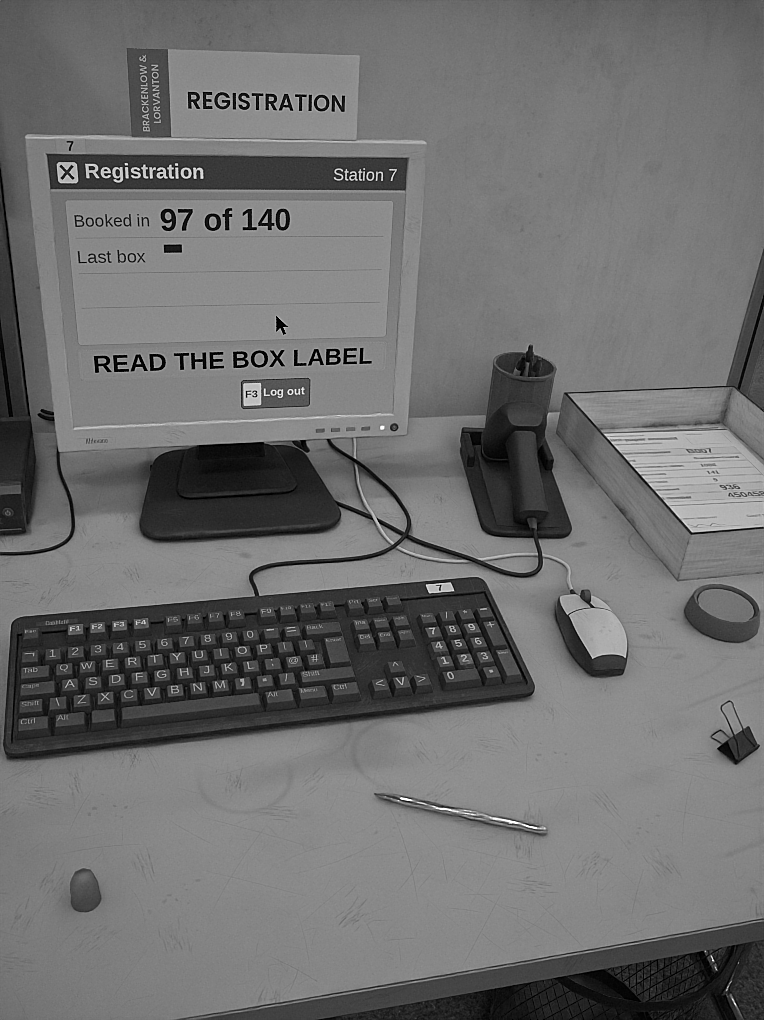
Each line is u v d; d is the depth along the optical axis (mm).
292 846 742
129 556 1038
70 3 1029
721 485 1241
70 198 928
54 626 897
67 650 871
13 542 1044
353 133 955
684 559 1056
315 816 768
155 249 968
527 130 1208
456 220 1248
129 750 811
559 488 1222
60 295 966
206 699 839
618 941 693
